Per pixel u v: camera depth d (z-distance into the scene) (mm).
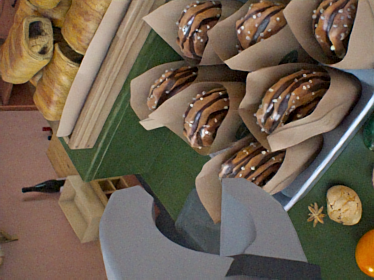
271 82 385
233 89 433
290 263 127
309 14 343
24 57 481
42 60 492
